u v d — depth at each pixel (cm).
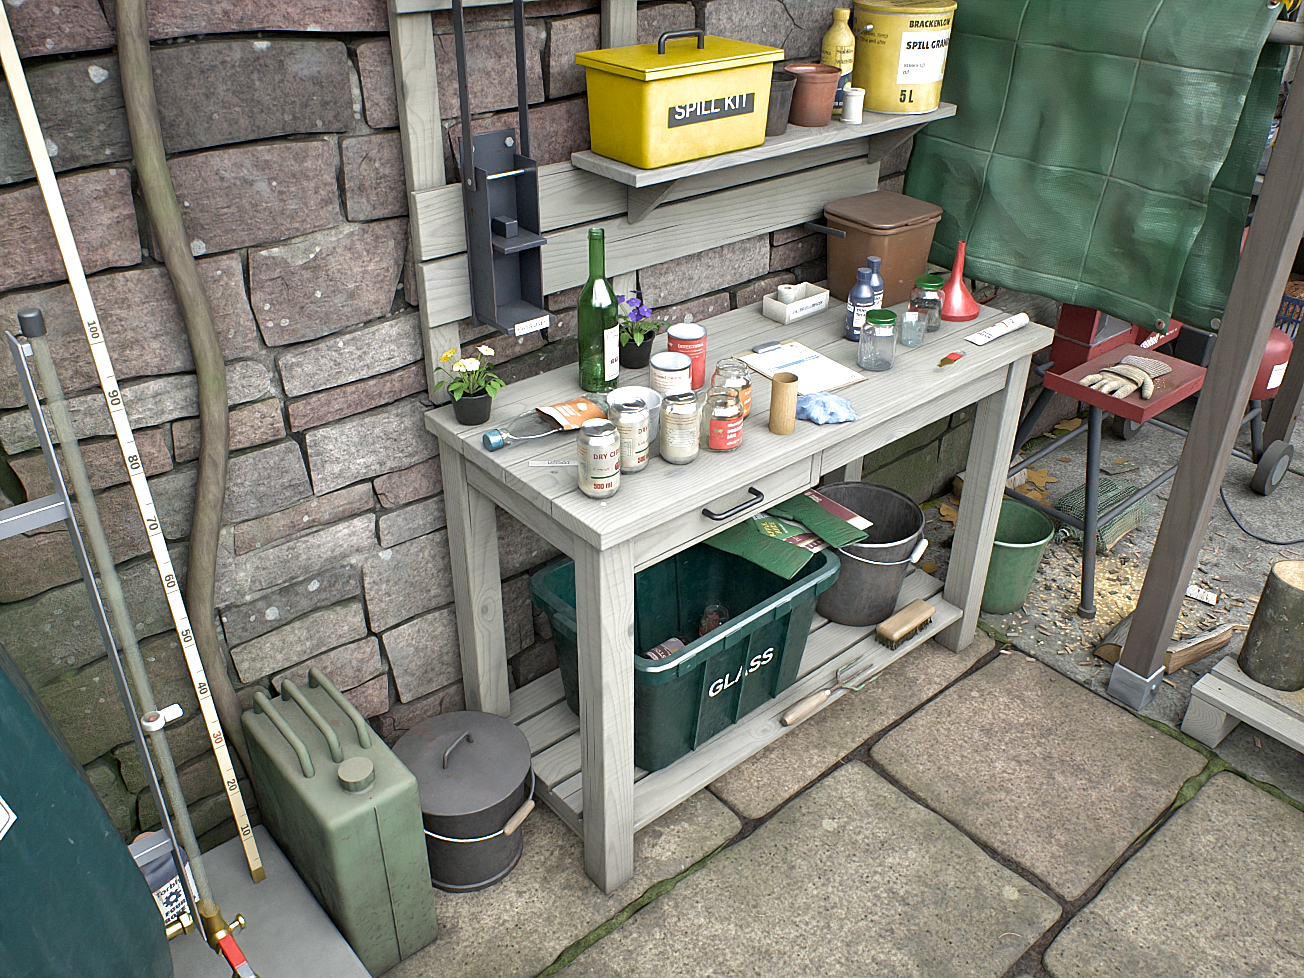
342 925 186.5
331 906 188.1
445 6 166.6
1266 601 241.1
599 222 203.7
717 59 181.5
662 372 188.0
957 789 236.2
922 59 216.7
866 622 260.9
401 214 182.3
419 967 197.5
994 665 271.2
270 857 199.3
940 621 264.0
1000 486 252.6
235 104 157.6
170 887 180.0
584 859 213.3
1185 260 213.8
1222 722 243.3
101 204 151.5
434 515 213.2
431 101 173.5
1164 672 270.3
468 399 187.8
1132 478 350.2
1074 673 269.5
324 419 189.0
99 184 150.1
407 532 210.2
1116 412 241.5
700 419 179.5
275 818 199.3
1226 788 237.7
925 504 334.5
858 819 228.7
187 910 184.9
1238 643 280.2
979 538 256.6
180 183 157.4
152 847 142.4
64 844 114.7
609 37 191.3
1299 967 200.2
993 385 233.1
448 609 225.7
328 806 175.4
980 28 230.8
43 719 118.1
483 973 196.5
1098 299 233.1
